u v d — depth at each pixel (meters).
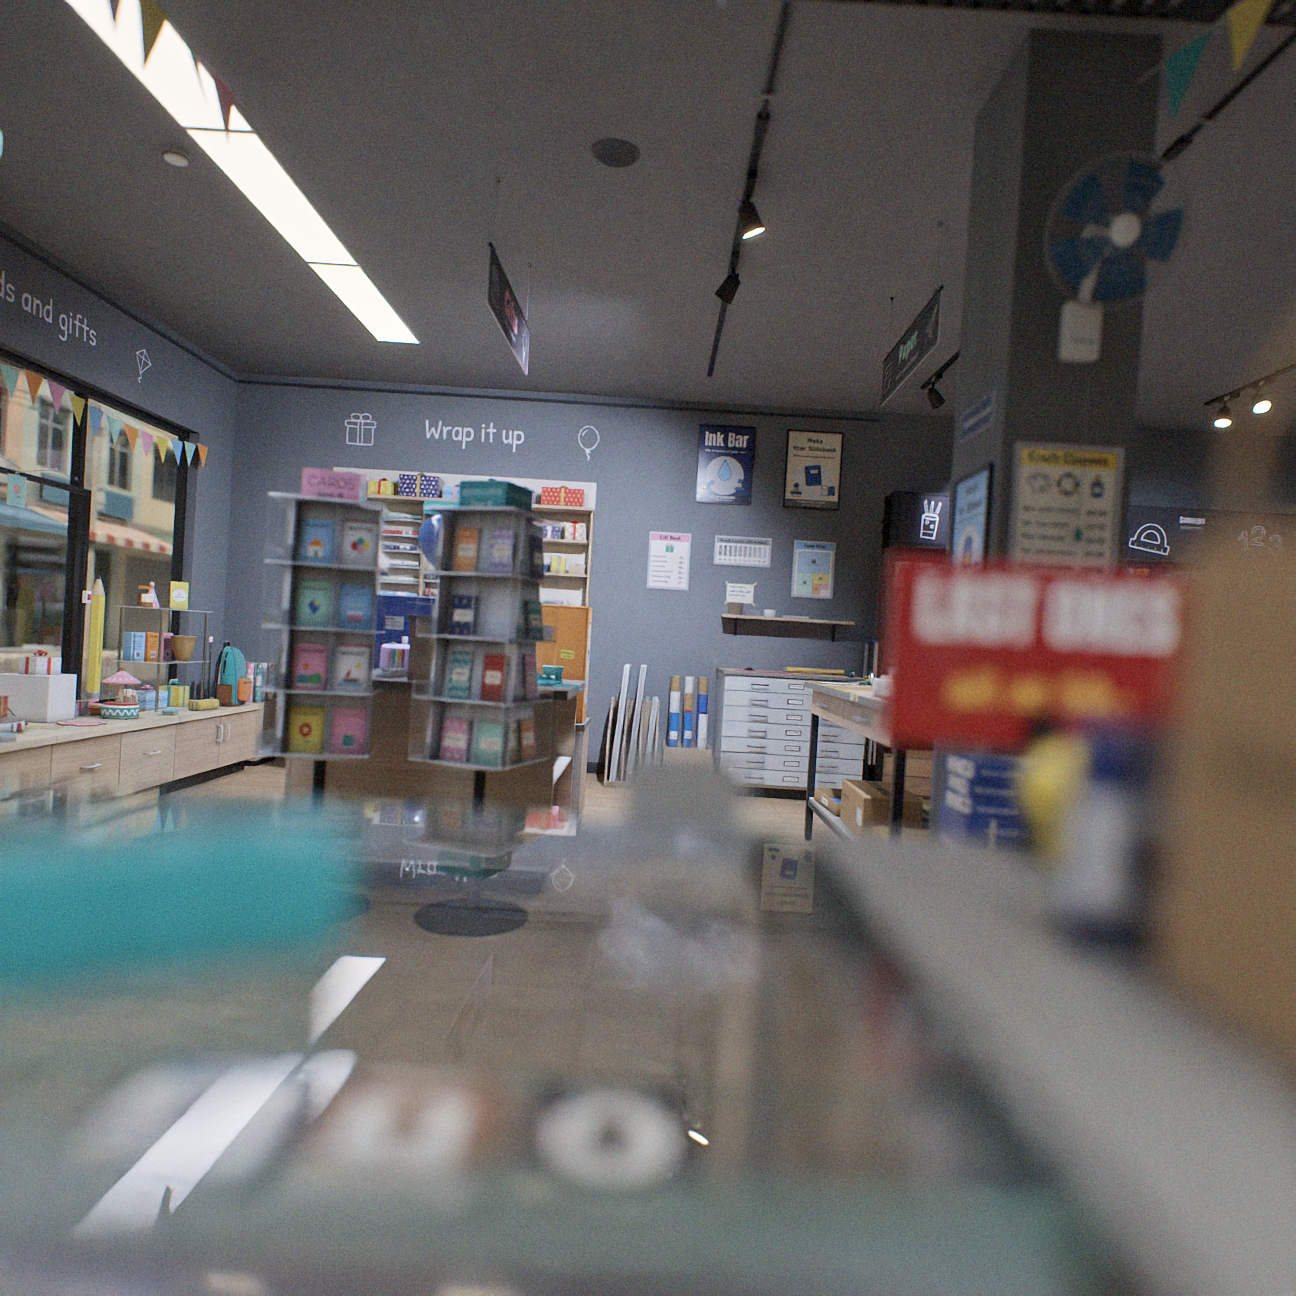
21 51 3.032
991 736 0.927
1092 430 2.636
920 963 0.485
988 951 0.511
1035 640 0.926
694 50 2.806
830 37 2.711
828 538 6.834
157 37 2.633
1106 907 0.527
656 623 6.839
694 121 3.183
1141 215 2.630
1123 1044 0.396
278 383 6.801
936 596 0.925
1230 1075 0.372
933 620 0.926
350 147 3.498
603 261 4.403
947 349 5.358
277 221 4.164
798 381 6.167
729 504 6.829
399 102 3.179
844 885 0.673
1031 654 0.926
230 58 2.993
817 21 2.646
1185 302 4.487
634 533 6.832
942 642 0.926
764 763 6.120
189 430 6.243
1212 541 6.488
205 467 6.429
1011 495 2.636
